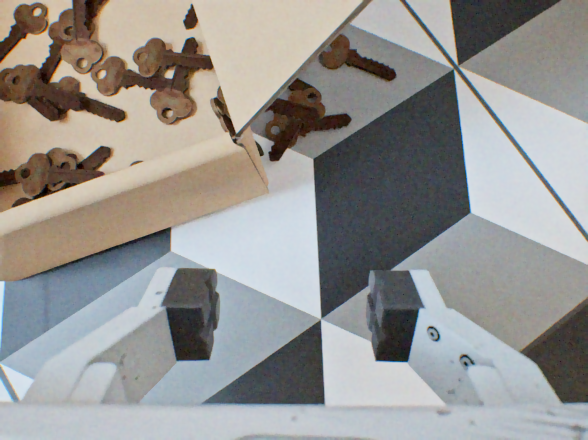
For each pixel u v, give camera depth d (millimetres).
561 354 229
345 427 54
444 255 236
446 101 252
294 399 219
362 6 95
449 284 233
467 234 238
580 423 55
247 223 234
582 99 256
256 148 210
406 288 94
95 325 221
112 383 69
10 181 221
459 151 247
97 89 231
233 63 136
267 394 219
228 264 230
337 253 233
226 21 135
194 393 217
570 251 239
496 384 69
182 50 229
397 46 257
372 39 257
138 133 229
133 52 236
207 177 161
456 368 82
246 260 231
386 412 56
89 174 216
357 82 252
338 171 242
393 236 236
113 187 142
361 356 224
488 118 251
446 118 250
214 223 233
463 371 81
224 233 233
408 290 94
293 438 52
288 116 200
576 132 252
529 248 238
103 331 80
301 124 241
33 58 239
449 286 233
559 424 54
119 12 241
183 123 229
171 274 98
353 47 256
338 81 251
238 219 234
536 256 238
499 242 238
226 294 227
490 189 244
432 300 90
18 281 224
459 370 81
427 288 94
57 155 222
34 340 219
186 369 219
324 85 251
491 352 76
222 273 229
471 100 253
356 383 222
